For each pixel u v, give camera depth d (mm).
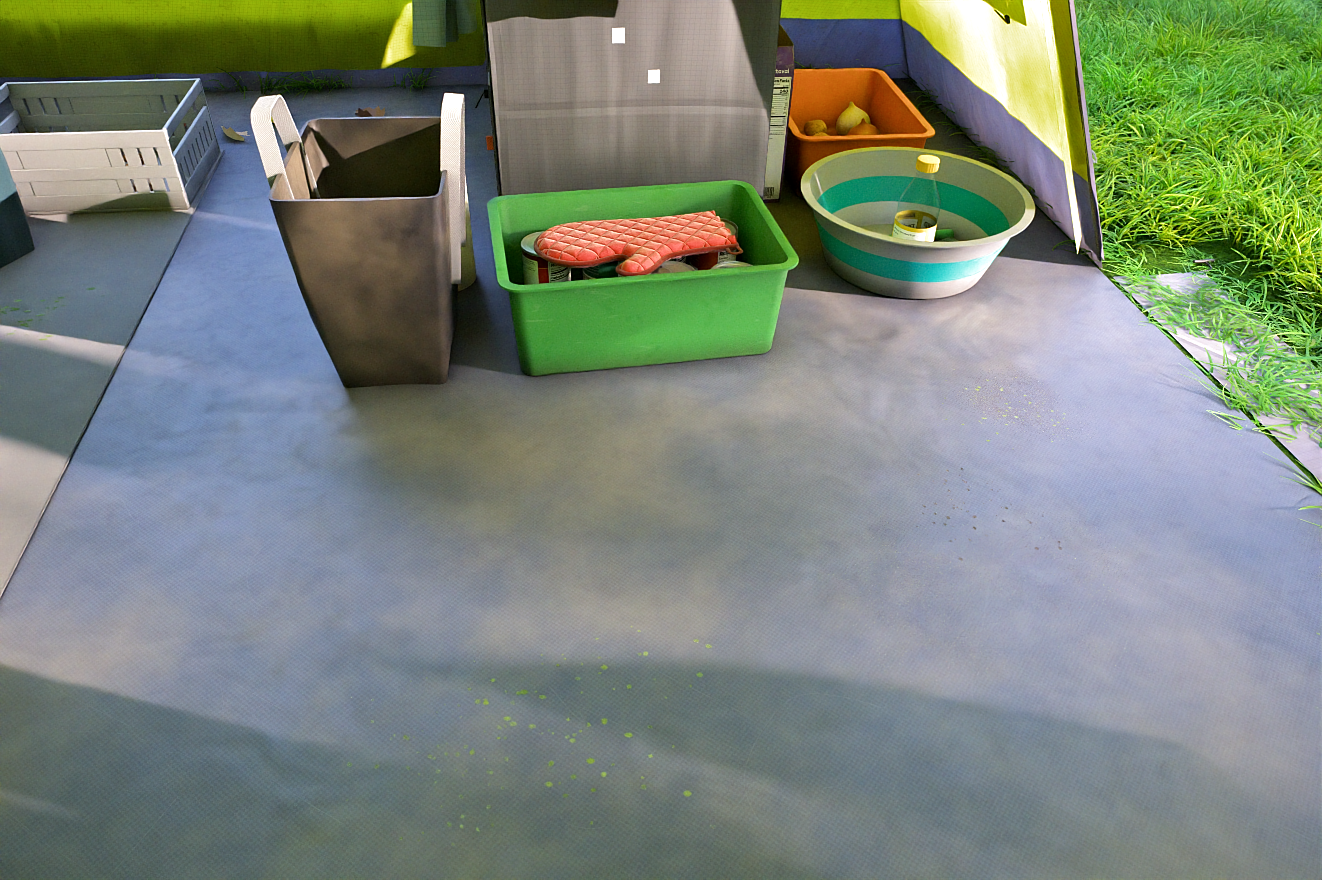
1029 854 858
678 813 882
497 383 1393
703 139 1571
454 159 1238
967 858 854
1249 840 872
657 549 1141
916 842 864
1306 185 1890
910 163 1761
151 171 1735
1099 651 1036
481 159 2004
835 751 935
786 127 1776
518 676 996
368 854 846
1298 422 1361
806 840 864
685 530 1166
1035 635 1051
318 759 917
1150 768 927
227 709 959
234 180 1902
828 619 1063
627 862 845
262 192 1863
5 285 1567
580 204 1526
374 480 1226
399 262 1237
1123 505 1216
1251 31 2684
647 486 1227
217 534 1146
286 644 1022
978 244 1477
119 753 919
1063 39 1445
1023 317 1560
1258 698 992
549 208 1520
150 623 1041
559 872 837
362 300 1272
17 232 1621
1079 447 1304
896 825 877
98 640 1022
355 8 2163
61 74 2194
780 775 913
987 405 1374
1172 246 1767
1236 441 1321
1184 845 867
